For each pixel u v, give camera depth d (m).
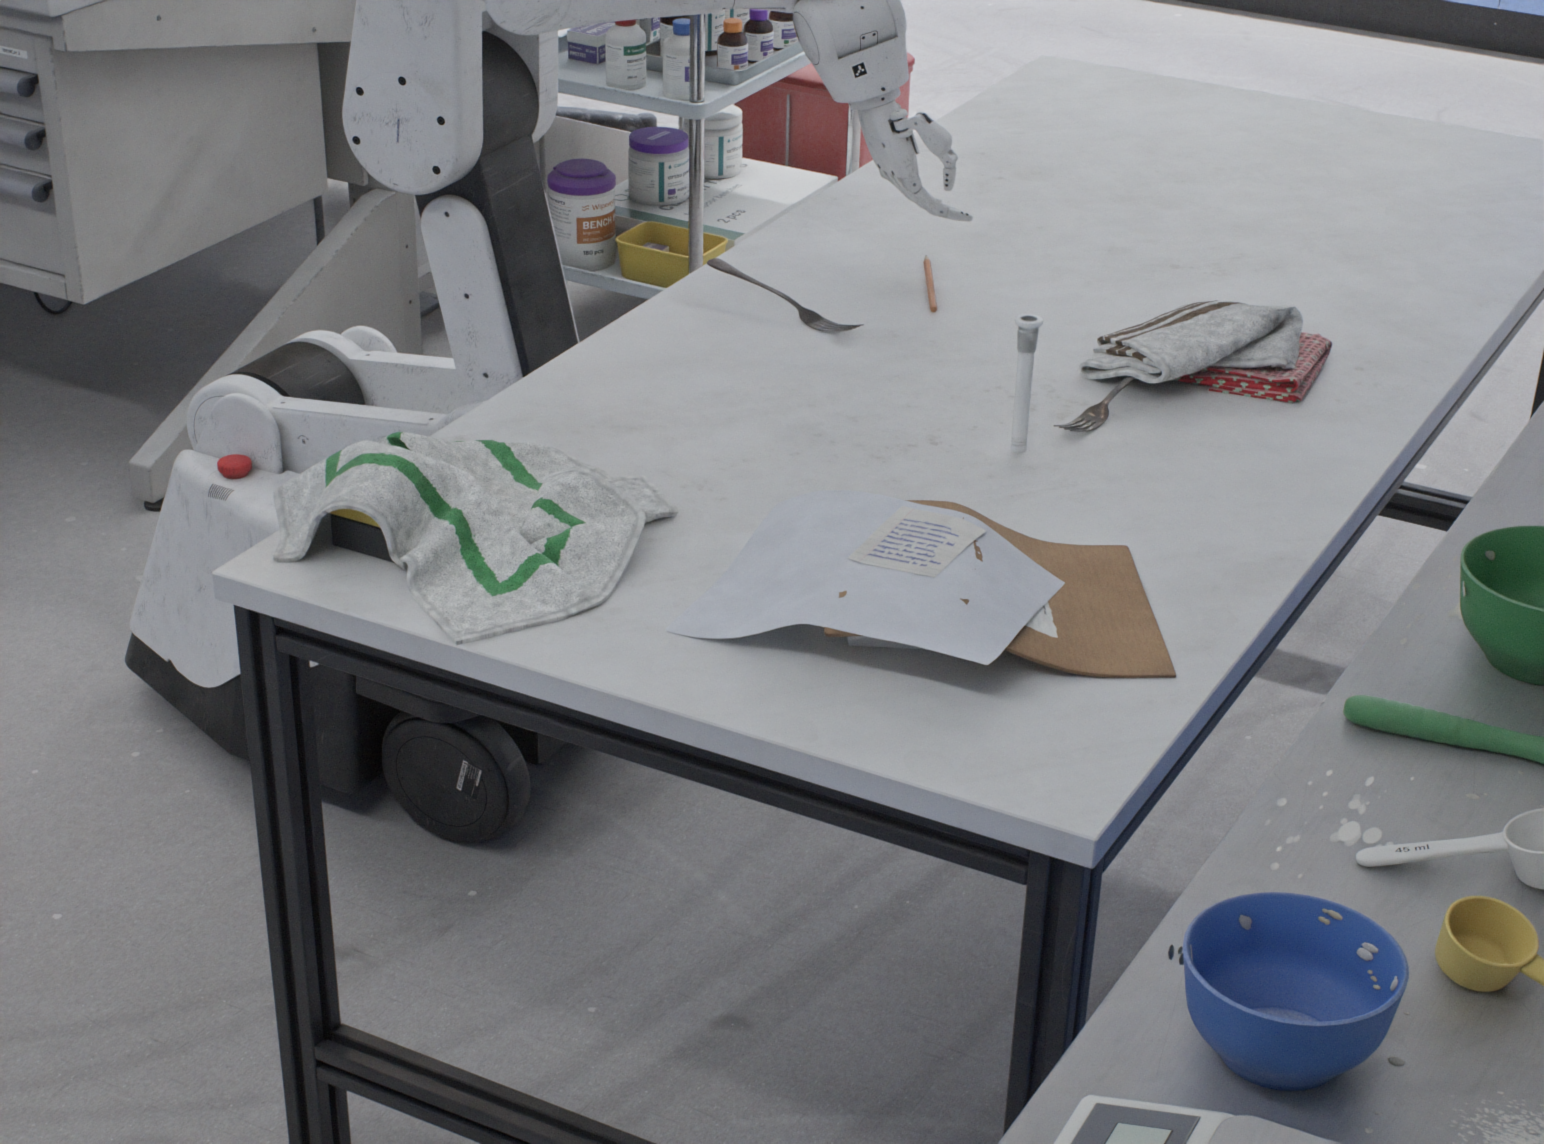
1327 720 1.607
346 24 3.753
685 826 3.007
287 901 2.232
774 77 3.981
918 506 2.087
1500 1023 1.342
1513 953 1.375
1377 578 3.586
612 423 2.330
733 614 2.001
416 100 2.679
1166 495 2.223
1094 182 2.929
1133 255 2.728
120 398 4.031
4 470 3.799
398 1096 2.291
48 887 2.874
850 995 2.731
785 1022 2.689
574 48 4.052
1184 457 2.291
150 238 3.574
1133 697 1.922
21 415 3.969
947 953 2.800
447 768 2.900
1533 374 4.226
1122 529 2.164
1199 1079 1.297
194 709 3.073
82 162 3.412
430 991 2.723
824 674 1.942
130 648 3.183
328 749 2.944
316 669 2.916
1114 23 5.983
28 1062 2.607
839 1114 2.561
